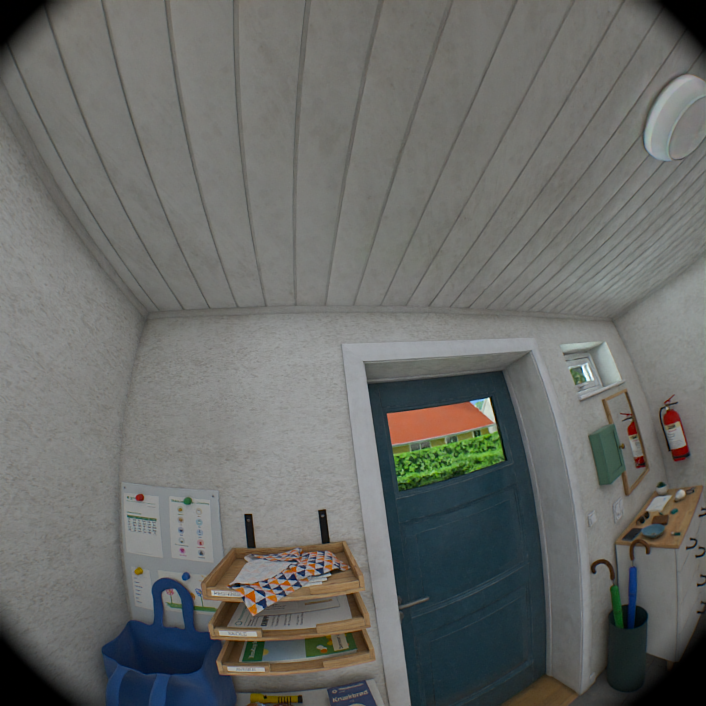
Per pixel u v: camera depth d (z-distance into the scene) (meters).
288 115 0.361
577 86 0.251
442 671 0.505
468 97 0.335
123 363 0.677
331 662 0.270
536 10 0.142
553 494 0.876
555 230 0.682
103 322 0.572
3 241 0.192
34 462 0.256
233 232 0.604
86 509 0.371
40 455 0.278
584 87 0.247
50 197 0.289
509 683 0.427
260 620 0.340
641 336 1.278
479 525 0.899
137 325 0.773
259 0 0.156
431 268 0.854
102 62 0.145
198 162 0.404
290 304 0.953
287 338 0.918
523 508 0.952
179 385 0.752
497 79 0.289
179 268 0.673
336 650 0.311
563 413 0.985
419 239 0.722
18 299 0.253
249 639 0.272
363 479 0.718
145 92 0.232
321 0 0.172
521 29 0.184
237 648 0.295
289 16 0.190
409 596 0.712
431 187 0.553
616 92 0.224
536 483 0.992
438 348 1.004
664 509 0.590
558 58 0.212
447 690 0.440
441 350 1.002
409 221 0.654
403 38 0.238
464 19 0.192
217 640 0.343
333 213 0.606
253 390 0.803
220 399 0.764
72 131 0.217
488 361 1.147
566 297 1.136
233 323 0.905
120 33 0.120
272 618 0.353
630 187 0.456
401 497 0.928
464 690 0.433
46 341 0.342
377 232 0.684
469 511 0.934
